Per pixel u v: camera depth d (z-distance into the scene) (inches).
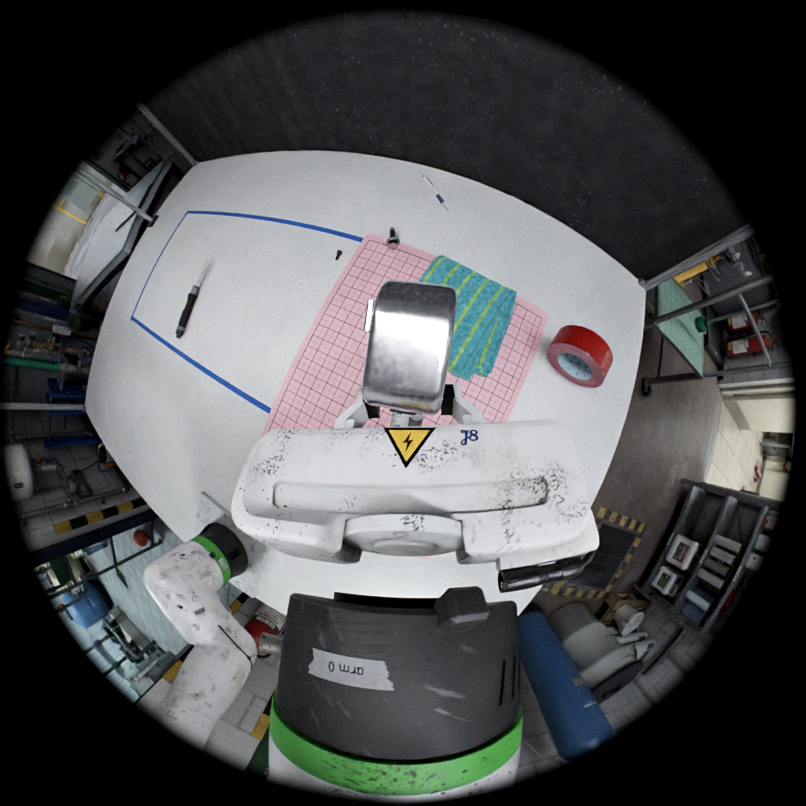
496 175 16.77
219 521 18.85
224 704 5.34
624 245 15.26
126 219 20.17
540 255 18.22
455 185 18.76
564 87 4.55
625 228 13.48
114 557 30.67
